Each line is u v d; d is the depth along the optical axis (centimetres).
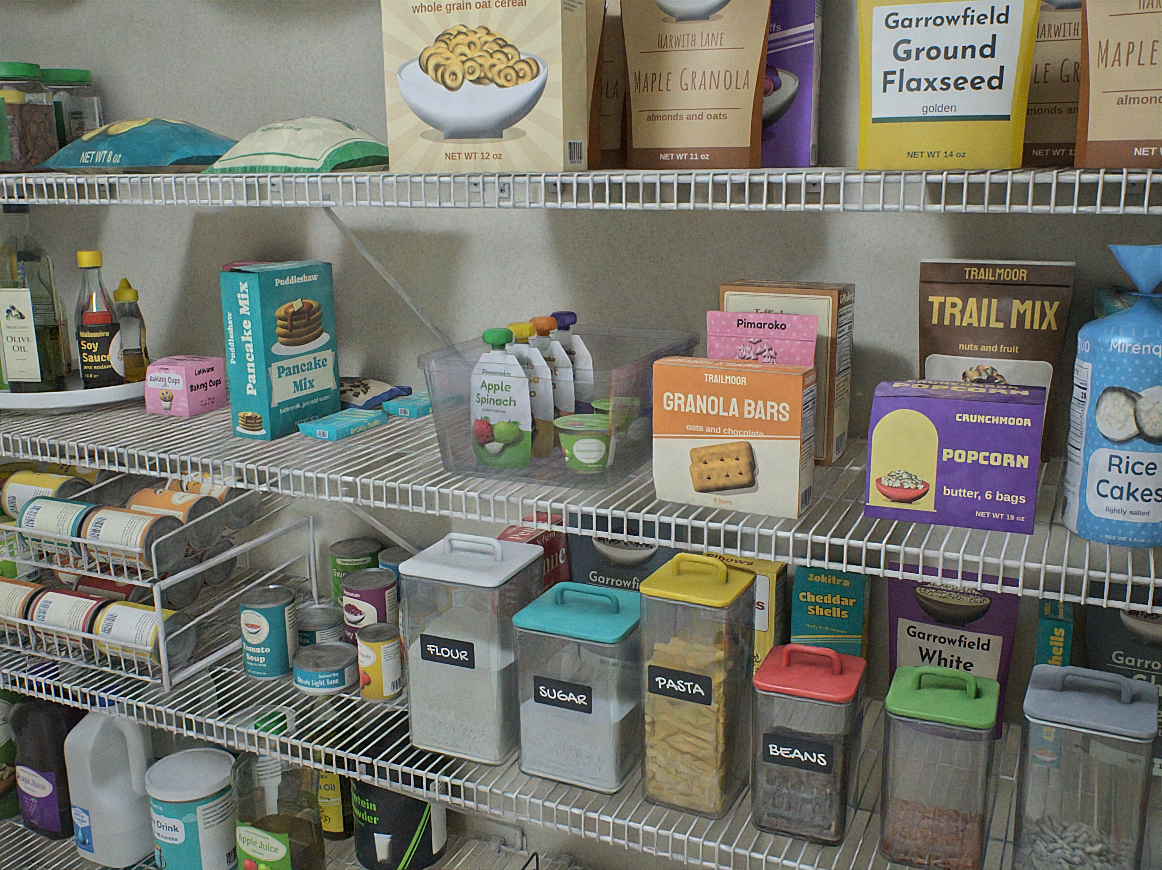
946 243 130.5
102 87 177.4
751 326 121.8
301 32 160.2
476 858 172.4
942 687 110.6
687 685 115.4
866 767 149.0
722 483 109.6
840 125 132.5
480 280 157.0
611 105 135.8
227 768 168.2
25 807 179.3
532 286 153.9
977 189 127.9
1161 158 93.2
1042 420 99.2
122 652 150.5
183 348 182.3
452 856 182.3
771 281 129.2
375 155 134.9
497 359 122.5
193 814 163.2
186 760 170.6
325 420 143.1
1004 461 101.3
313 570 174.3
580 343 135.3
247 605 149.0
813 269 137.5
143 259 181.7
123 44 173.8
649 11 123.2
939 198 129.8
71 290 189.8
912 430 103.8
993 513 102.6
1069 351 127.6
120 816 168.7
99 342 156.2
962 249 130.0
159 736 183.4
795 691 110.6
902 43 101.2
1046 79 115.4
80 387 162.9
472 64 111.1
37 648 197.4
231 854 168.6
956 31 99.5
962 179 91.2
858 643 139.2
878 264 134.2
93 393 153.5
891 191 131.8
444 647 127.4
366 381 158.8
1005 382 124.1
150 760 177.6
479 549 133.2
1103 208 87.5
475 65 111.0
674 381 109.6
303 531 180.3
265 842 159.6
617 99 135.9
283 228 168.9
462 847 175.1
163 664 147.3
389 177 113.7
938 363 127.7
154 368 153.2
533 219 151.6
